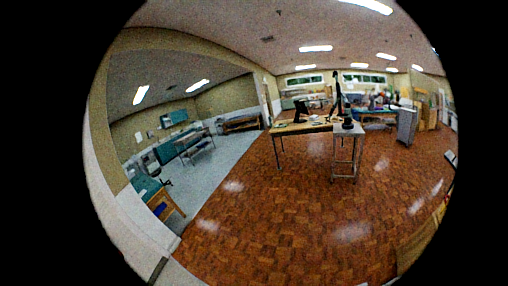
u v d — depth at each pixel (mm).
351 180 1427
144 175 1306
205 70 2779
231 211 1403
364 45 2222
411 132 1263
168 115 4150
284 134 1880
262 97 4950
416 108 1406
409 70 1261
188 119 5545
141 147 2759
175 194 1817
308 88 8469
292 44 2888
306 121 2043
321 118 2053
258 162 2562
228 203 1556
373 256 369
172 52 994
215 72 3324
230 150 3567
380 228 598
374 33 1215
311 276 472
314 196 1395
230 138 4860
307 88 8489
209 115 6111
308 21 1515
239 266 658
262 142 3641
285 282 465
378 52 2384
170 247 639
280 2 902
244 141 4091
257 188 1791
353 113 2661
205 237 982
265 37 2235
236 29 1585
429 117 1120
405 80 3878
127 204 373
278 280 496
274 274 564
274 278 521
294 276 513
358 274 284
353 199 1126
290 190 1612
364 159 1736
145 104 2542
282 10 1144
